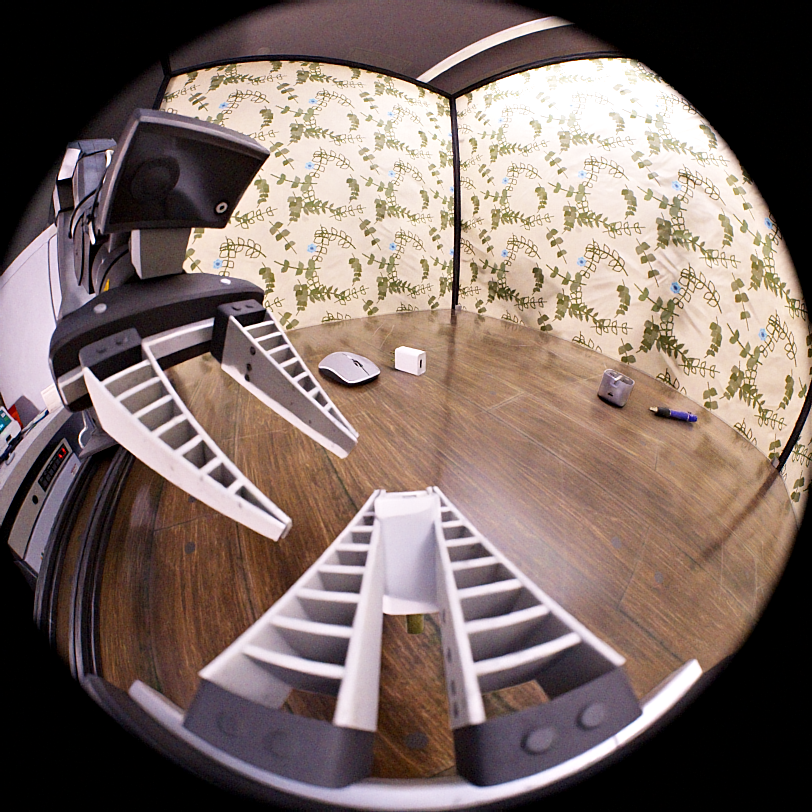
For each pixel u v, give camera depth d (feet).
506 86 0.739
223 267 1.459
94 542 0.198
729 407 0.546
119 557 0.241
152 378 0.173
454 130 1.569
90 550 0.171
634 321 1.198
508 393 0.928
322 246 1.832
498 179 1.641
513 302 2.200
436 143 1.662
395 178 1.762
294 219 1.572
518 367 1.180
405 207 1.994
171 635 0.165
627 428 0.679
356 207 1.776
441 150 1.740
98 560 0.183
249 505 0.167
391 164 1.651
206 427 0.739
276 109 0.804
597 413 0.781
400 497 0.264
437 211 2.177
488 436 0.695
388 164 1.640
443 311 2.711
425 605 0.189
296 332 1.955
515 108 0.914
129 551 0.269
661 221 0.629
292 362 0.311
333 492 0.527
